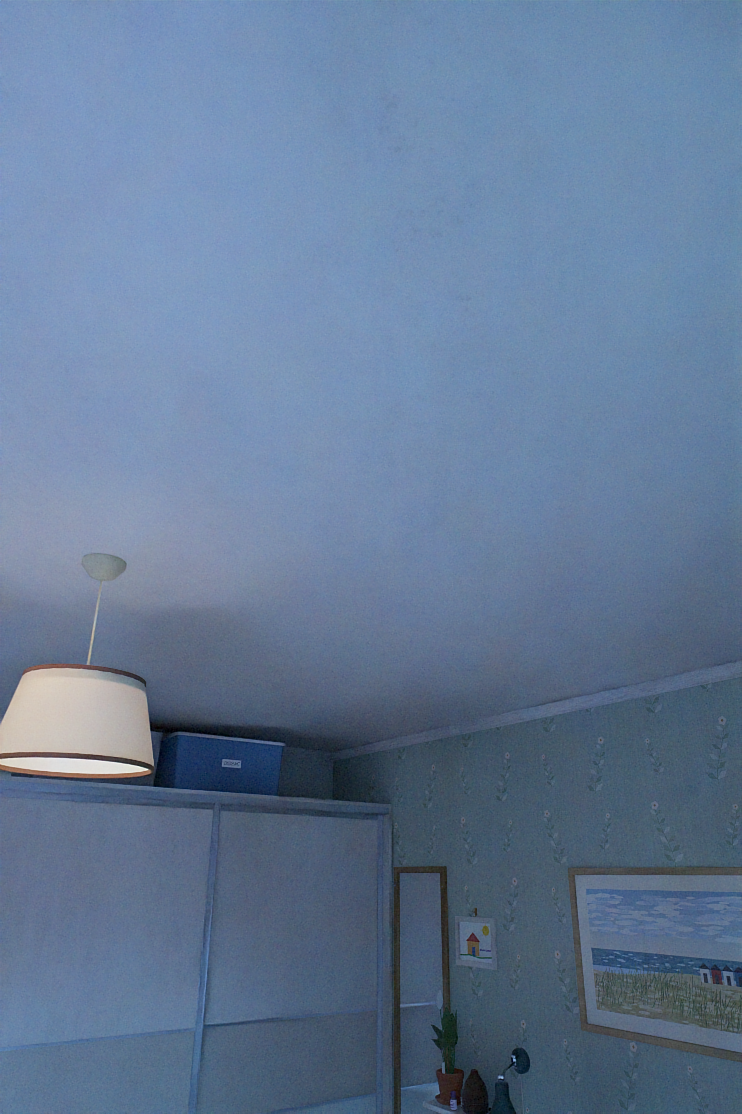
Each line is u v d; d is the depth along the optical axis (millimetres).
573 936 2927
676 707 2816
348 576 1917
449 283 970
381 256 929
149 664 2733
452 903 3529
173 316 1032
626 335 1059
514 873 3266
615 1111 2649
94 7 665
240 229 892
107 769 1810
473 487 1475
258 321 1039
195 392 1193
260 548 1758
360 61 707
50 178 829
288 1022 3431
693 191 837
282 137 780
